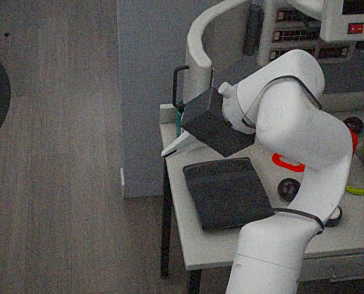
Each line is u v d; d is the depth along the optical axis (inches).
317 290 86.59
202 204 55.08
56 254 89.18
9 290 84.25
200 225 54.16
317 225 27.57
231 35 60.72
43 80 120.57
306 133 27.15
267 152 62.71
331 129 28.19
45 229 92.56
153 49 77.07
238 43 62.63
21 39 131.13
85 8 142.11
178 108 61.73
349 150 29.03
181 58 78.83
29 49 128.43
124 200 97.73
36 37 131.98
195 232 54.37
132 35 75.00
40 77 121.26
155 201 97.88
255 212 54.53
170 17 73.93
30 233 91.86
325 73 84.75
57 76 121.77
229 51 62.18
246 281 26.37
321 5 46.95
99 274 86.92
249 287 26.20
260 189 56.87
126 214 95.55
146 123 86.45
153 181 96.05
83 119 112.24
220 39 59.60
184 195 57.67
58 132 109.23
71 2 143.87
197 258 52.24
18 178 100.28
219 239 53.90
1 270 86.66
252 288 26.14
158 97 83.18
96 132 109.70
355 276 54.90
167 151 37.12
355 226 55.76
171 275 87.36
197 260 52.08
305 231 26.99
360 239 54.64
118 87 119.99
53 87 119.02
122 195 97.48
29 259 88.30
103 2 144.57
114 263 88.46
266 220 28.17
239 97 30.99
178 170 60.15
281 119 26.93
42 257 88.67
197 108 33.01
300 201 29.93
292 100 27.31
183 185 58.64
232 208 54.77
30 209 95.40
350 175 60.74
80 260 88.58
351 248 53.92
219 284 86.59
